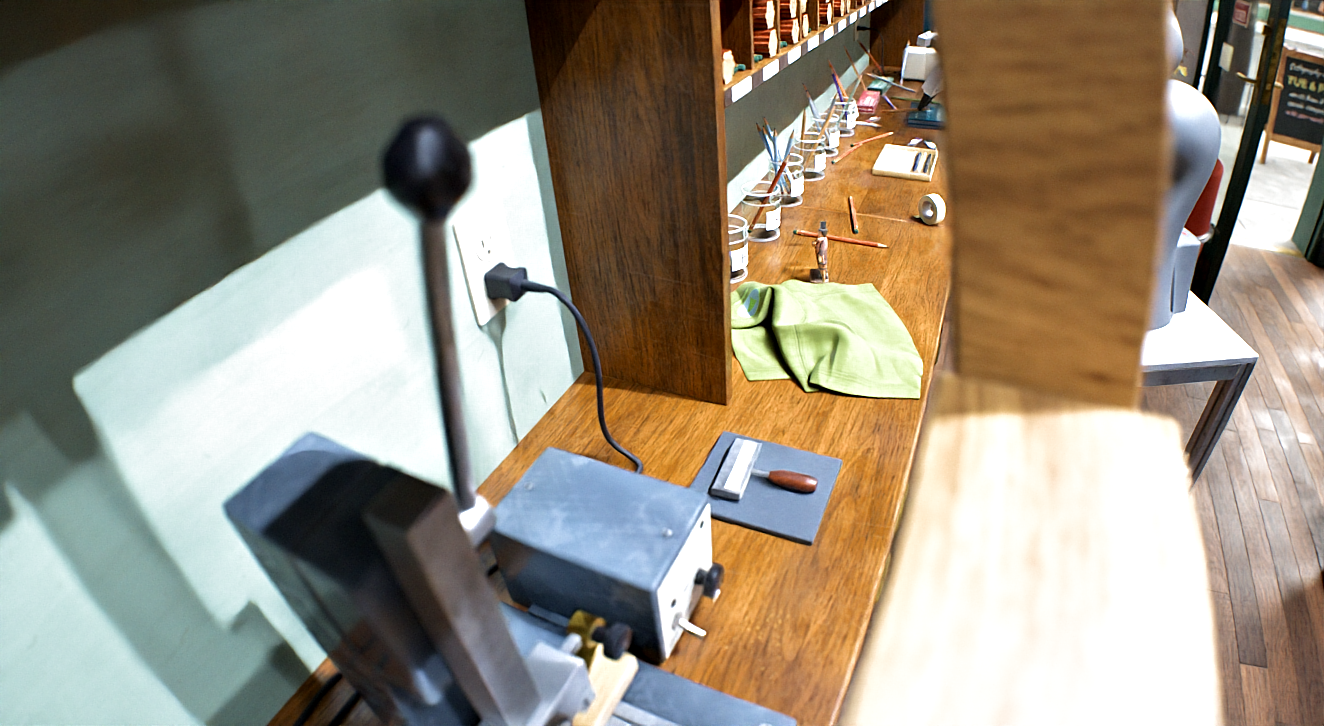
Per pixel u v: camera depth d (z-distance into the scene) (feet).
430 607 0.904
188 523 1.332
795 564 1.961
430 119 0.705
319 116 1.466
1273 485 5.172
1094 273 0.605
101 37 0.959
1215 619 4.220
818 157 4.427
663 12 1.853
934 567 0.531
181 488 1.307
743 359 2.851
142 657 1.236
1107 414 0.656
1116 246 0.579
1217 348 3.281
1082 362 0.661
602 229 2.418
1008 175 0.599
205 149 1.222
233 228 1.327
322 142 1.493
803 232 3.802
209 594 1.400
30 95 0.870
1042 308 0.653
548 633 1.756
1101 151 0.541
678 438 2.488
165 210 1.171
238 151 1.295
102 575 1.140
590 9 1.948
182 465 1.303
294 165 1.436
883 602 0.514
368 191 1.660
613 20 1.937
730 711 1.521
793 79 4.919
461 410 0.980
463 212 2.014
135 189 1.101
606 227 2.405
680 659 1.733
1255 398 6.220
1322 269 8.414
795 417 2.522
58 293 0.998
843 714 4.238
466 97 1.909
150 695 1.255
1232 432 5.860
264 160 1.360
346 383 1.721
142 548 1.227
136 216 1.116
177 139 1.158
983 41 0.542
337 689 1.693
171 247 1.200
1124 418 0.647
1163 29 0.456
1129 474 0.581
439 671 1.035
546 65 2.133
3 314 0.906
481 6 1.865
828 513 2.114
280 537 0.920
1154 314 3.453
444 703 1.321
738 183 4.208
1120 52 0.486
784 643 1.740
